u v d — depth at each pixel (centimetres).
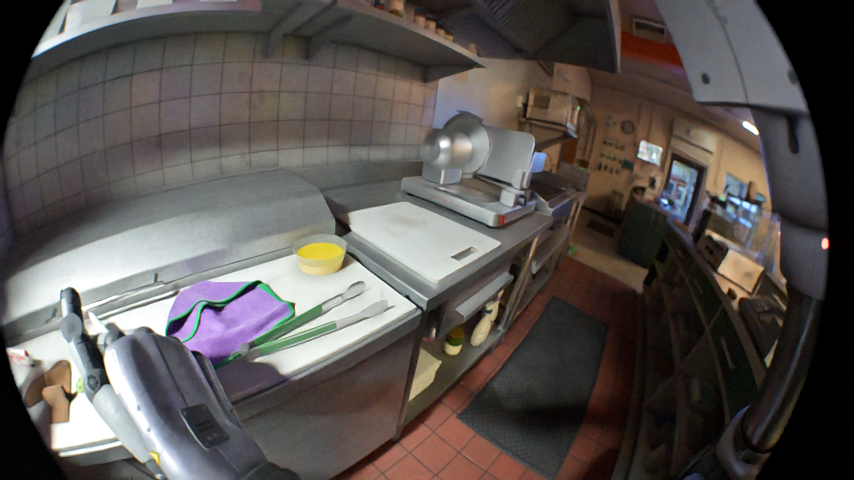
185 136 55.8
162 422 9.1
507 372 129.9
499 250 69.1
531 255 114.1
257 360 28.9
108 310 24.1
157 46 34.4
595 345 147.6
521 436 91.9
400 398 58.8
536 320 173.6
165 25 29.1
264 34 58.6
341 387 38.0
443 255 60.5
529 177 95.0
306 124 86.4
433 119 132.3
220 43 49.9
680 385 61.1
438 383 102.2
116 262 26.6
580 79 338.2
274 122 77.2
